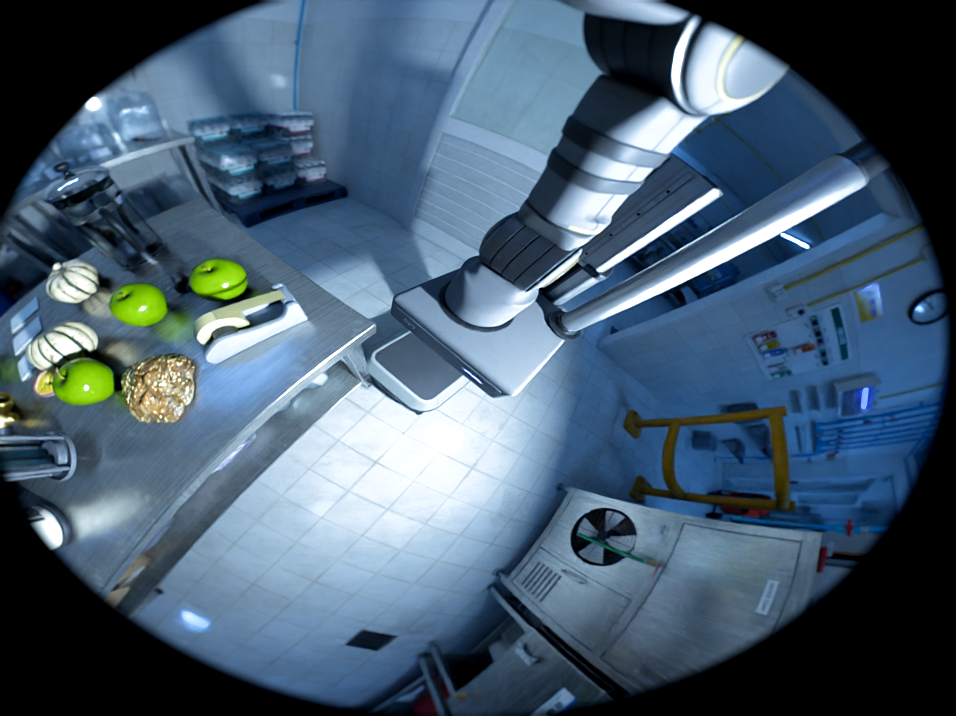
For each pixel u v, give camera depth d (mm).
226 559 351
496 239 216
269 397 221
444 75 475
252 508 542
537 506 964
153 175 491
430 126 795
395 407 986
